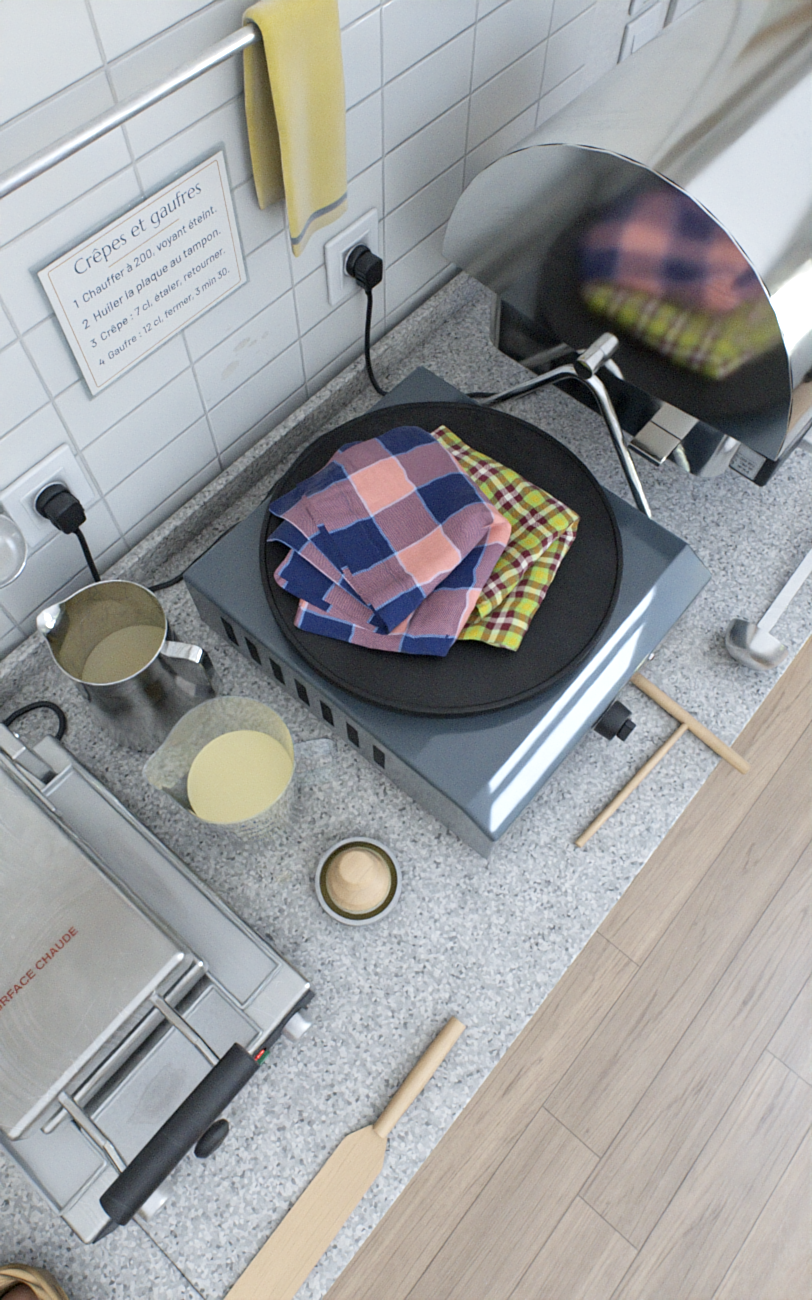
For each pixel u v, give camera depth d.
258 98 0.706
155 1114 0.699
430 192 1.027
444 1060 0.799
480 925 0.852
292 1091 0.785
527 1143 1.554
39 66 0.578
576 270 0.806
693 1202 1.519
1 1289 0.691
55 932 0.647
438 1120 0.778
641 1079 1.603
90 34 0.592
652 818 0.902
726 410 0.804
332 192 0.799
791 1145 1.560
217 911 0.770
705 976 1.684
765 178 0.699
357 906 0.827
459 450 0.888
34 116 0.596
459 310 1.206
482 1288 1.458
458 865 0.877
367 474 0.858
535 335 0.938
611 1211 1.511
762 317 0.708
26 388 0.737
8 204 0.621
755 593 1.021
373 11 0.781
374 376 1.136
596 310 0.825
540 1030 1.636
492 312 0.966
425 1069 0.780
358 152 0.883
